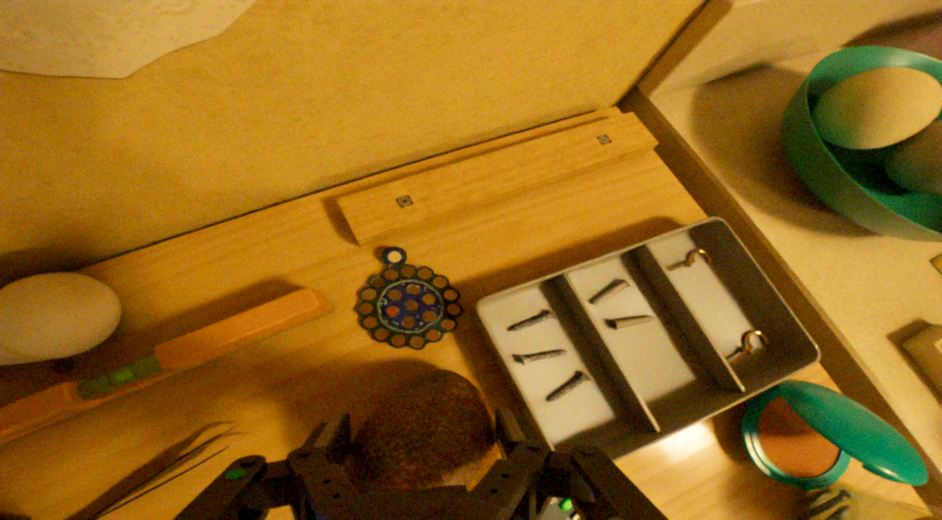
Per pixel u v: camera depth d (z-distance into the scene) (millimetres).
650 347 248
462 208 262
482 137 308
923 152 256
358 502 100
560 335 247
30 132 143
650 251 248
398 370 237
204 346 196
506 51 211
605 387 237
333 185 292
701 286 265
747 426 224
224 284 247
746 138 306
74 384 191
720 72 311
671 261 270
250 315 203
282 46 153
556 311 252
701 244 276
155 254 250
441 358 241
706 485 224
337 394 229
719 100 318
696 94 318
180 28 127
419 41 180
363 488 156
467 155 292
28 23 106
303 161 244
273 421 221
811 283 265
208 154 201
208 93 161
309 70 172
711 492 223
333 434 156
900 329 258
